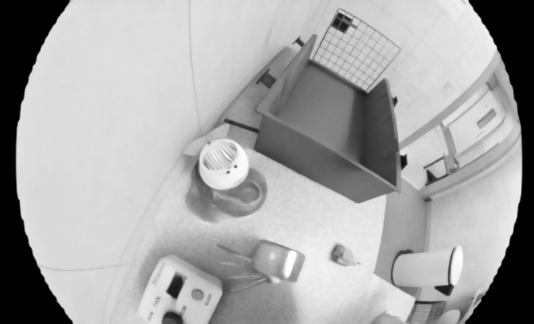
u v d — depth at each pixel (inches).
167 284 6.98
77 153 3.18
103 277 5.28
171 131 8.79
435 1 12.20
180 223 10.88
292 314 9.70
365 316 15.20
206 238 10.95
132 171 6.68
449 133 105.45
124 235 7.30
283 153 13.25
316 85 21.23
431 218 58.71
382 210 15.65
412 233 55.60
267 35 14.69
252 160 14.44
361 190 12.89
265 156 14.91
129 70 4.07
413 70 30.23
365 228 14.27
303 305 10.18
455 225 42.12
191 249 10.32
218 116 14.91
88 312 2.77
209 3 5.42
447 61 21.89
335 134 18.07
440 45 20.37
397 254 49.33
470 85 20.54
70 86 2.08
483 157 31.76
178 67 6.54
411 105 37.97
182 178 12.29
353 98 22.47
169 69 6.05
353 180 12.27
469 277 19.93
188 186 12.17
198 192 10.64
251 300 9.69
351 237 13.56
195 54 7.12
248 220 12.27
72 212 3.23
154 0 3.05
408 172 70.50
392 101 16.87
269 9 11.14
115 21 2.36
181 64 6.61
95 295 4.15
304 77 21.36
